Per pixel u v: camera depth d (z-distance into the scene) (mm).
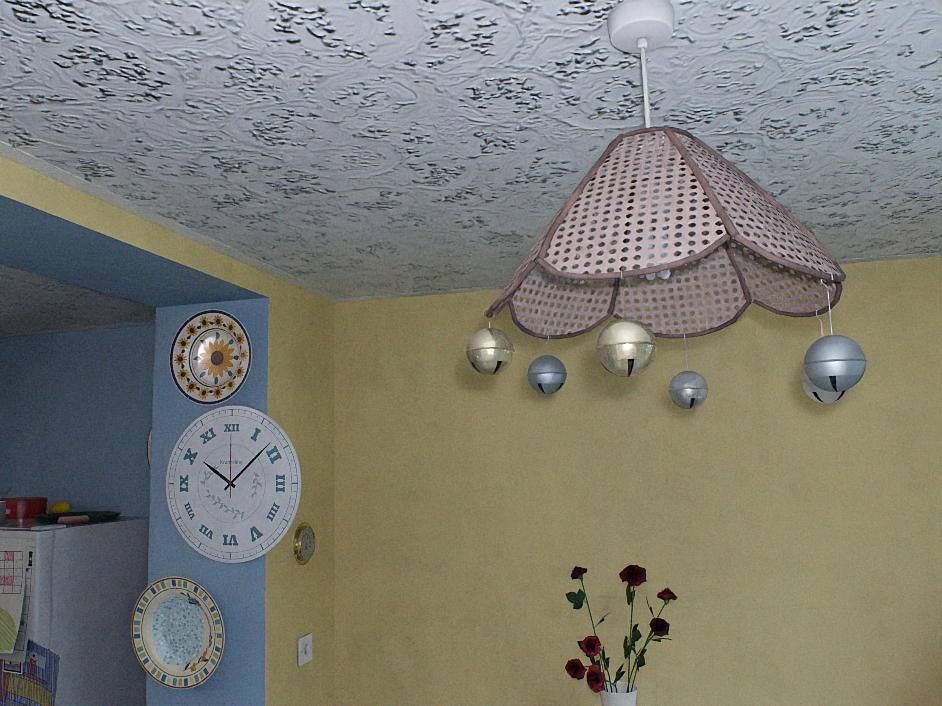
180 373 2195
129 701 2595
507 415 2414
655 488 2262
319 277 2266
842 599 2084
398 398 2523
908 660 2018
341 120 1207
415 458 2481
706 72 1070
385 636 2433
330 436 2543
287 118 1194
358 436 2545
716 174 780
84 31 925
